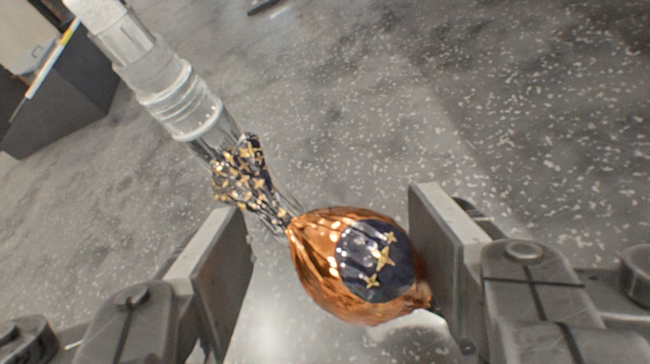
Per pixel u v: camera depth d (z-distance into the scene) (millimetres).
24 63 1920
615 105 159
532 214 146
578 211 139
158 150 291
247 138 99
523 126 171
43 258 265
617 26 184
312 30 308
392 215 171
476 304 59
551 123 166
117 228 251
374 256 77
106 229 255
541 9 213
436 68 219
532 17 212
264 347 157
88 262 241
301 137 230
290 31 323
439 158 179
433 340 133
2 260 286
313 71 270
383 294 77
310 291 85
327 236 81
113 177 294
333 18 306
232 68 325
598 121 158
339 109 232
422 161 182
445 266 69
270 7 372
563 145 158
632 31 179
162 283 61
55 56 368
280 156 228
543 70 186
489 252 56
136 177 280
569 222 138
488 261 54
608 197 138
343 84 246
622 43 177
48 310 228
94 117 373
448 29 236
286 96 264
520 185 155
